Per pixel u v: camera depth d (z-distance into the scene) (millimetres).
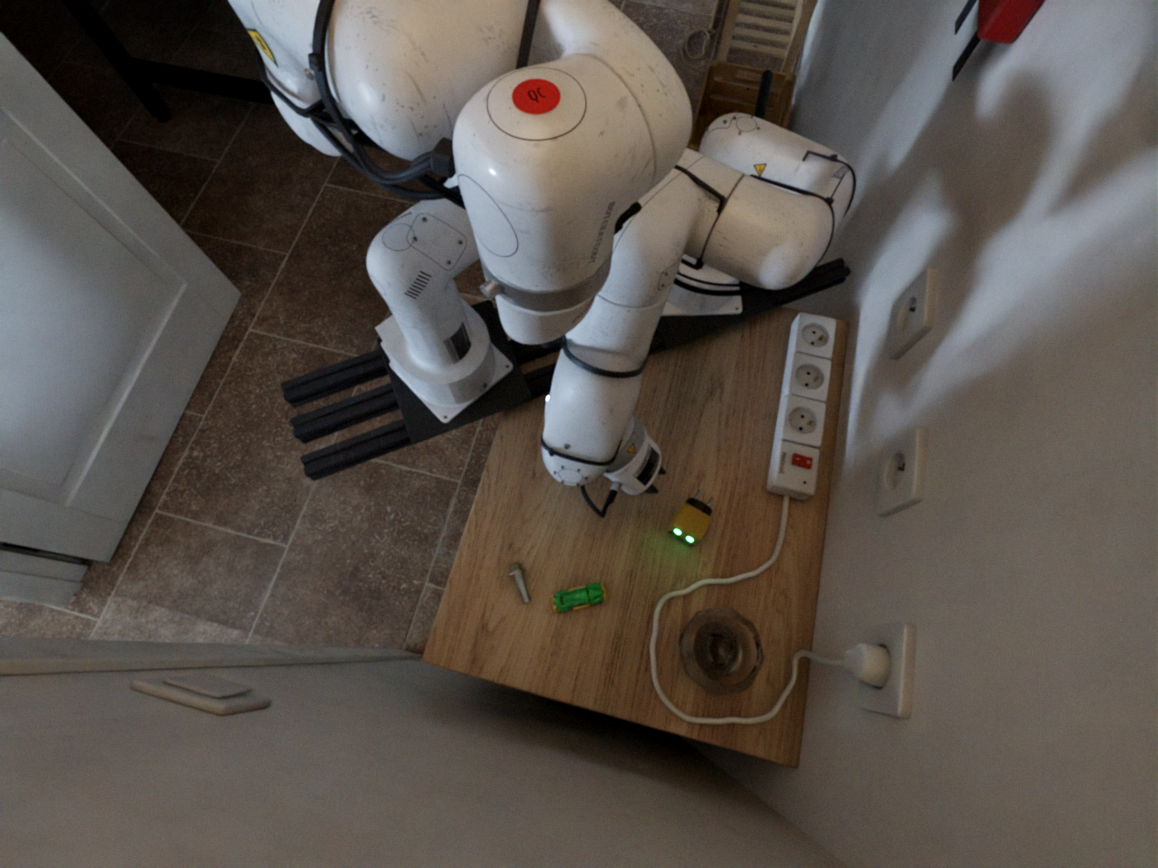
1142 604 322
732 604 769
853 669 560
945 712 463
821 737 666
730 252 495
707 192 484
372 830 322
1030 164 532
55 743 321
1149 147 397
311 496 1695
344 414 824
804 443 806
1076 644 358
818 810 631
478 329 780
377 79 279
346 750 469
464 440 1758
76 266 1356
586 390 514
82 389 1435
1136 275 381
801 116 1865
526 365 887
